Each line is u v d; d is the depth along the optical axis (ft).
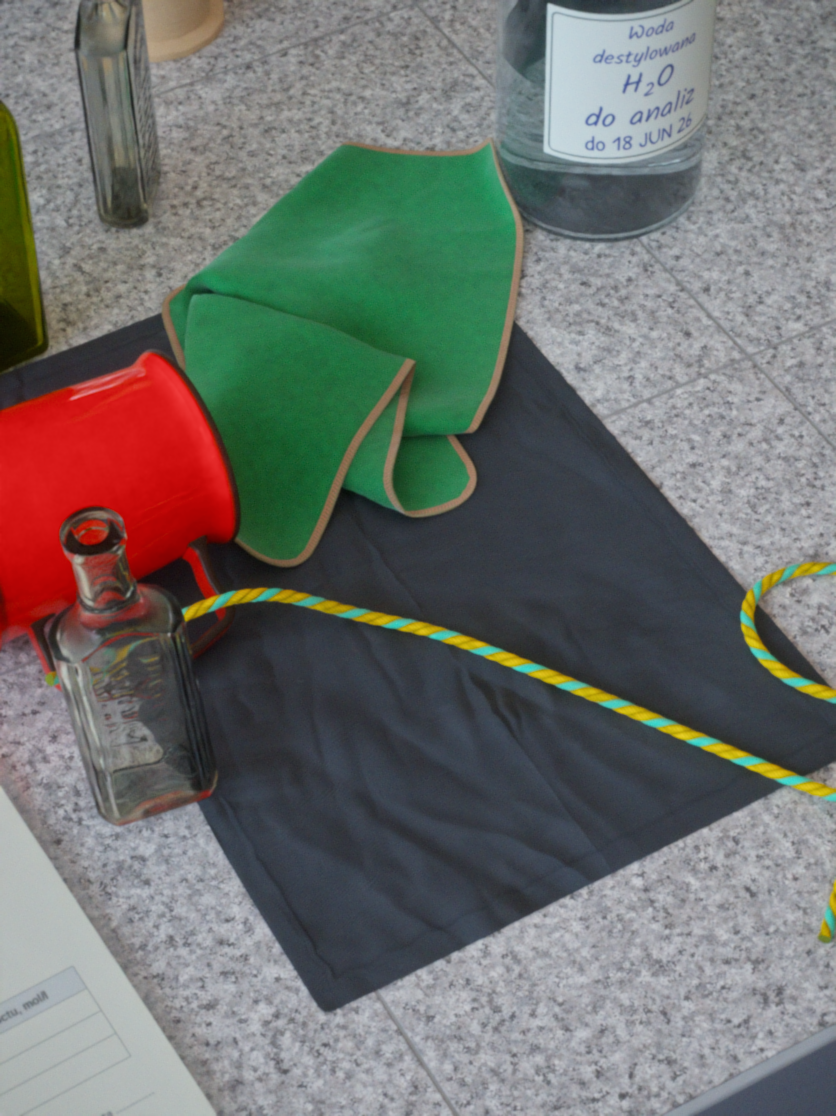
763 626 3.367
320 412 3.559
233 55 4.199
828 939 3.037
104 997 2.994
